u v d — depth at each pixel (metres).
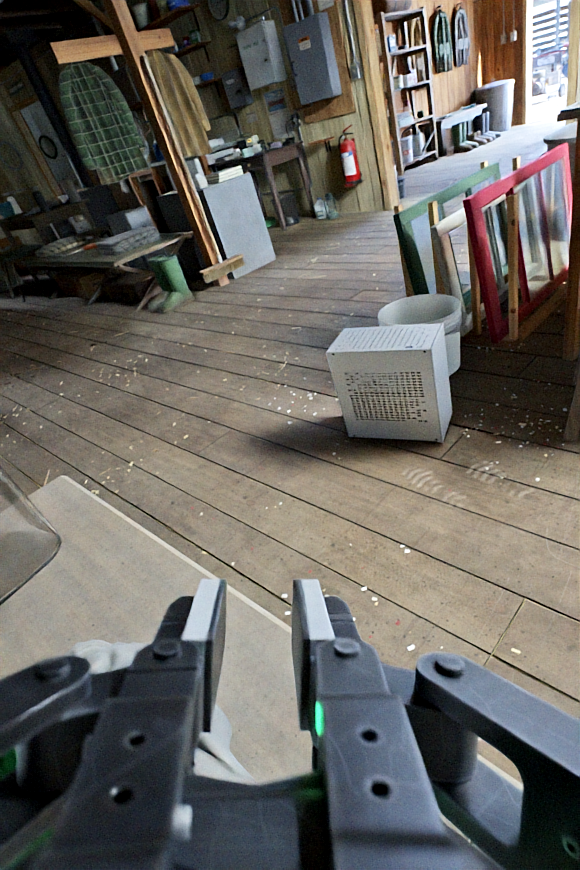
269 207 5.646
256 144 5.069
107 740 0.064
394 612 1.126
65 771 0.083
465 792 0.086
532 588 1.096
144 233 3.722
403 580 1.192
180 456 1.891
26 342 3.746
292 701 0.277
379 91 4.138
